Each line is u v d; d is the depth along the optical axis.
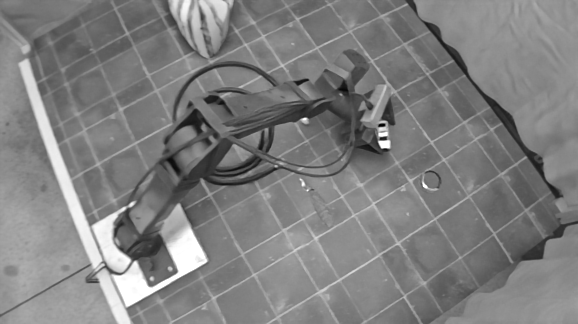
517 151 0.928
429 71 0.991
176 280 0.833
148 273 0.820
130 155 0.925
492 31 0.848
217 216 0.883
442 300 0.829
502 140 0.937
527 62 0.799
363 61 0.750
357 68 0.718
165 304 0.826
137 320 0.816
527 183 0.905
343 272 0.847
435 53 1.007
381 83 0.980
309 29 1.027
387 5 1.051
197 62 0.998
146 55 1.005
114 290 0.837
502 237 0.867
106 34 1.027
